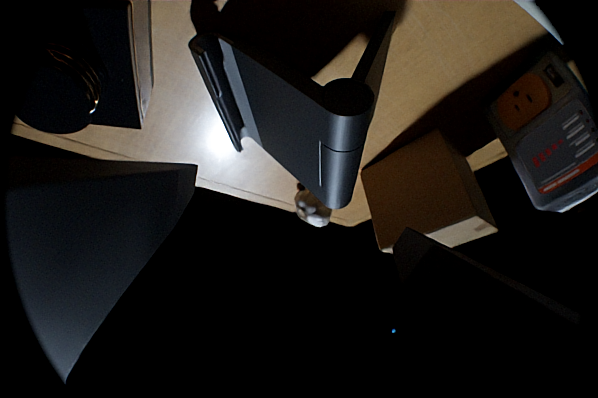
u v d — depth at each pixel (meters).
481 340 0.052
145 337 3.647
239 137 0.239
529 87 0.197
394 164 0.293
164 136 0.234
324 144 0.142
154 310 3.735
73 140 0.218
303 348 3.365
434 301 0.067
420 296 0.072
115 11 0.096
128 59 0.117
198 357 4.040
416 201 0.264
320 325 3.283
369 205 0.306
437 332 0.064
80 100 0.108
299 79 0.129
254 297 4.984
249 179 0.317
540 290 10.116
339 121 0.120
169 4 0.138
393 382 5.802
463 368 0.054
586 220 2.186
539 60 0.189
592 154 0.149
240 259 3.480
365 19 0.162
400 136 0.278
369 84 0.149
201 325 4.100
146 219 0.053
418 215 0.259
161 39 0.156
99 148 0.233
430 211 0.251
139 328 3.525
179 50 0.165
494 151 0.327
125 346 3.251
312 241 3.172
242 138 0.243
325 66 0.192
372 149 0.293
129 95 0.136
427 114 0.252
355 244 3.522
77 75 0.101
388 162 0.299
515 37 0.178
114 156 0.246
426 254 0.074
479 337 0.053
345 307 6.626
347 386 5.486
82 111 0.114
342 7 0.154
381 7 0.156
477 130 0.283
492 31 0.174
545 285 10.692
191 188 0.076
